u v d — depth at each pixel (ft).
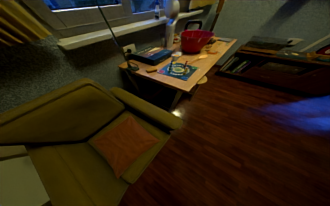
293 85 3.741
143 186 2.308
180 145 2.907
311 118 3.340
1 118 0.908
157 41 2.642
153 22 1.942
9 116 0.909
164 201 2.125
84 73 1.702
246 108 3.734
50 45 1.159
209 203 2.079
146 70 1.801
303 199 2.065
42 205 1.391
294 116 3.419
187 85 1.538
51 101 1.076
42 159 1.271
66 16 1.182
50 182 1.105
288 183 2.244
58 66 1.354
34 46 1.070
